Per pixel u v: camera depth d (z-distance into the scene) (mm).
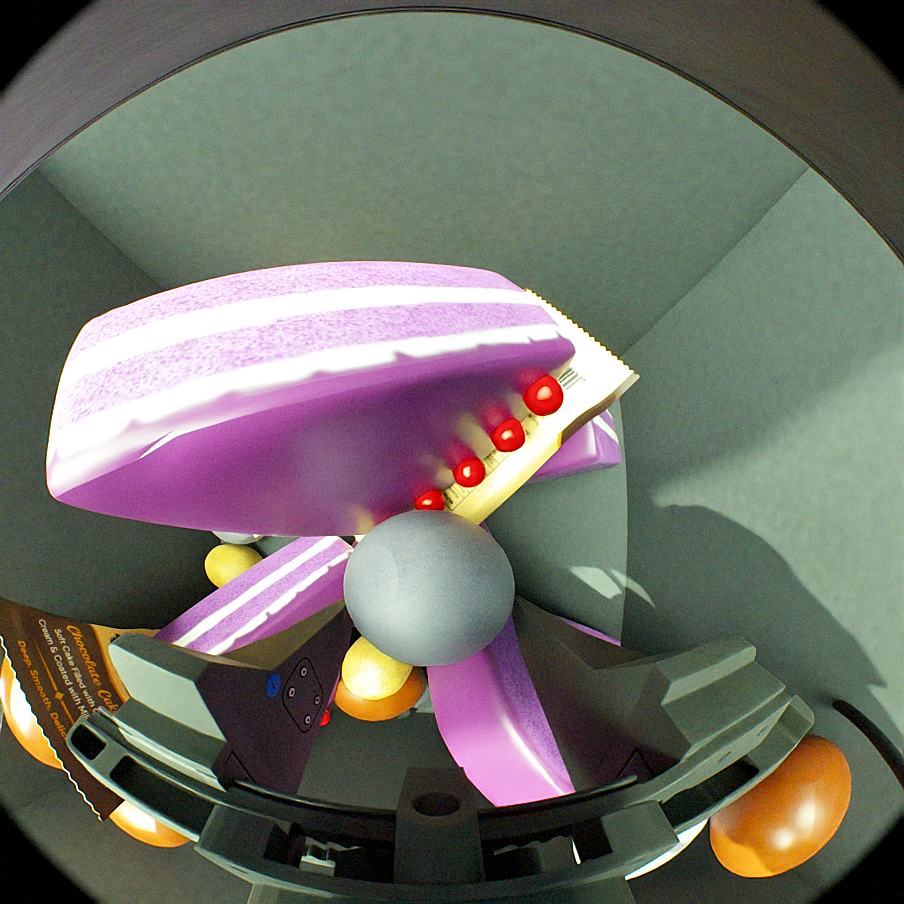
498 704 97
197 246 118
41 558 59
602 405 127
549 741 87
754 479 113
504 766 84
